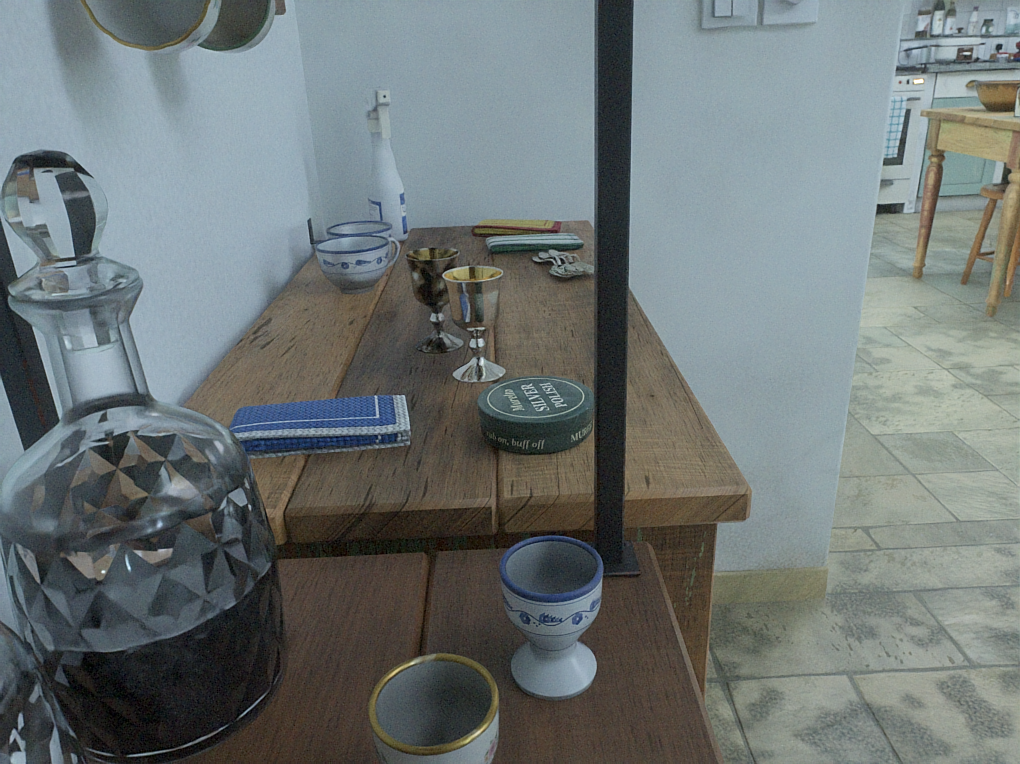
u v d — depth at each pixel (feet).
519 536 1.740
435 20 4.000
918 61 17.259
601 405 1.397
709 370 4.794
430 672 1.041
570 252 3.662
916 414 8.016
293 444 1.879
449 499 1.671
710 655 4.983
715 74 4.136
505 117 4.192
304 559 1.604
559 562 1.290
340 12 3.974
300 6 3.959
